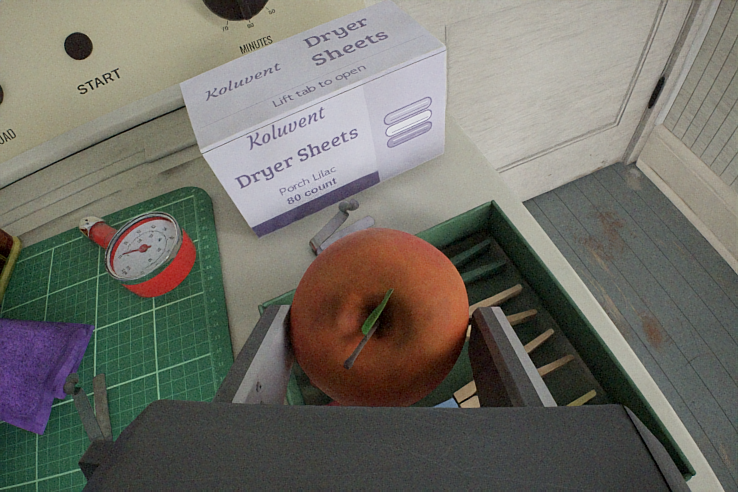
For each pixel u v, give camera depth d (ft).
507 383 0.328
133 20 1.236
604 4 2.803
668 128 4.132
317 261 0.433
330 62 0.894
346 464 0.213
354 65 0.876
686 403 3.300
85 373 0.928
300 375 0.861
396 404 0.400
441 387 0.811
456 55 2.726
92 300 1.035
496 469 0.208
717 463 3.005
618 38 3.131
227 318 0.962
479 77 2.953
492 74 2.975
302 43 0.950
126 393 0.890
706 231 4.051
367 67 0.866
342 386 0.391
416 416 0.242
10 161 1.339
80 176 1.328
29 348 0.910
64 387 0.788
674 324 3.669
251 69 0.923
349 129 0.933
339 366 0.389
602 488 0.194
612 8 2.858
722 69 3.261
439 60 0.895
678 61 3.483
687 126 3.888
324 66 0.889
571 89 3.424
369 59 0.880
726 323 3.586
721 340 3.516
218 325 0.950
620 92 3.707
